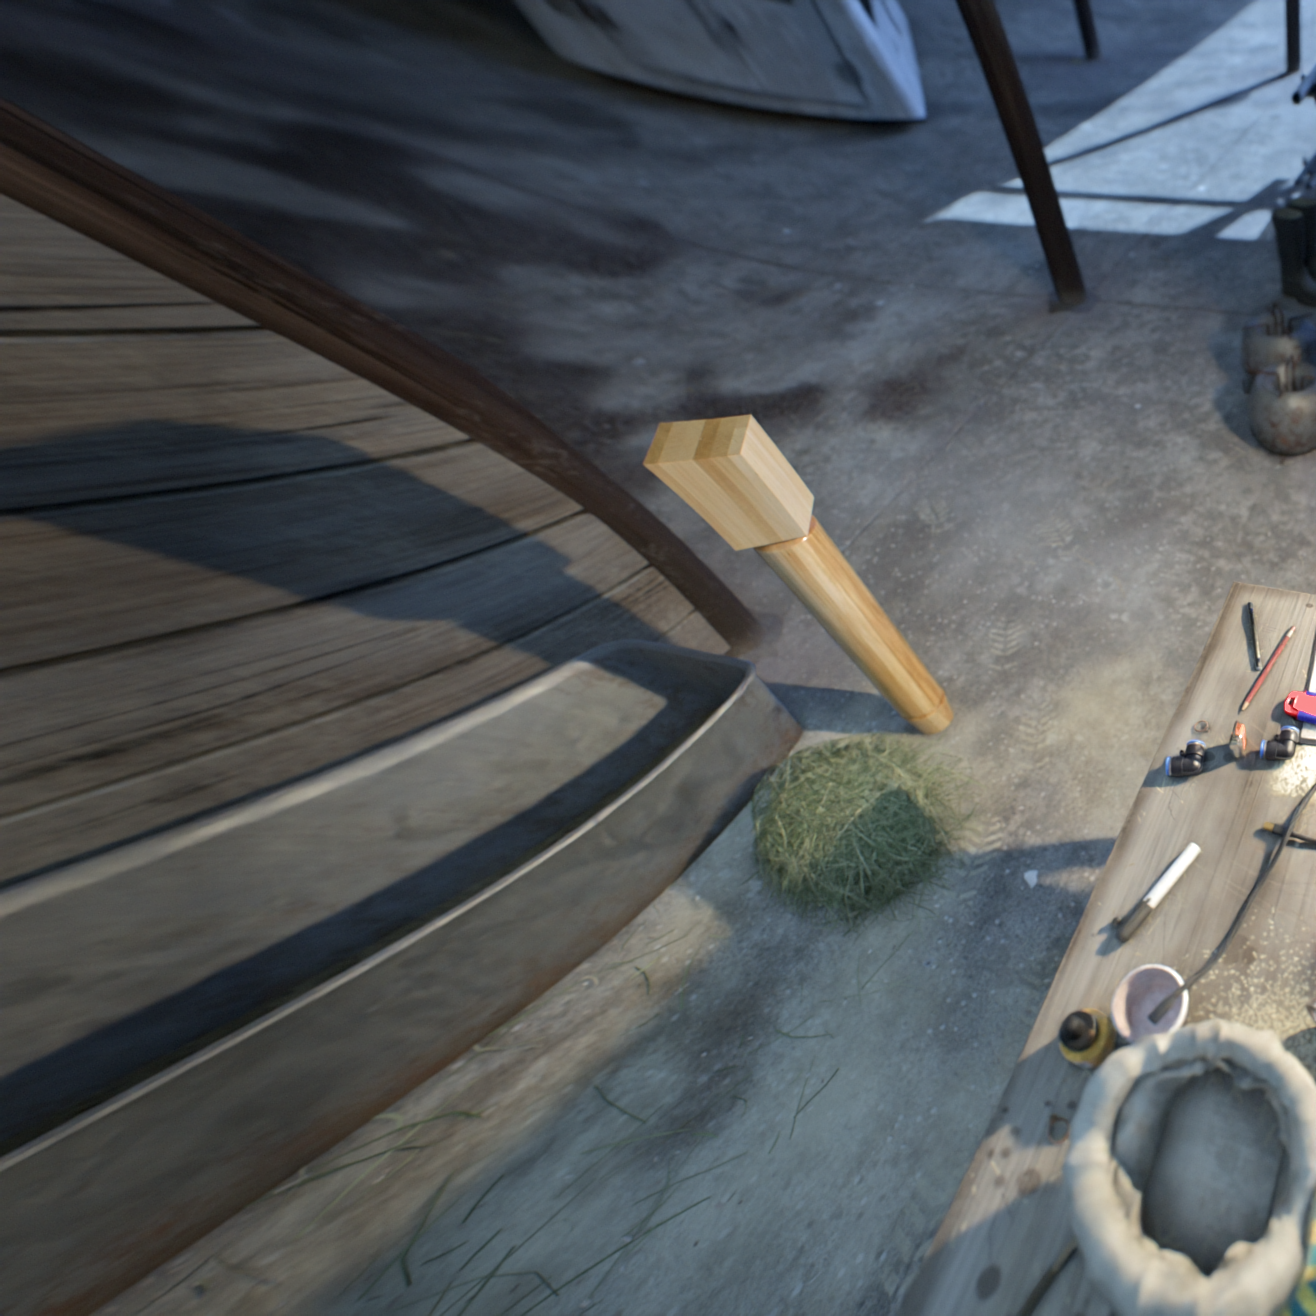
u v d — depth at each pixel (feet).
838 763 5.604
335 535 5.240
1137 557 7.827
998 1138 2.291
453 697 5.624
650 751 6.205
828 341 11.192
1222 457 8.928
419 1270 4.606
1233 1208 2.126
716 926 5.428
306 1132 4.856
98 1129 4.374
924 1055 4.806
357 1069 4.819
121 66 13.458
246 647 5.172
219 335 5.041
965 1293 2.099
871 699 6.718
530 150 14.394
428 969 4.747
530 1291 4.461
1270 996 2.528
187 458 5.007
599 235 12.922
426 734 5.443
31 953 5.019
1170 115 18.125
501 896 4.786
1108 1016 2.505
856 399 10.097
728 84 16.382
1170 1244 2.085
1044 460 9.009
